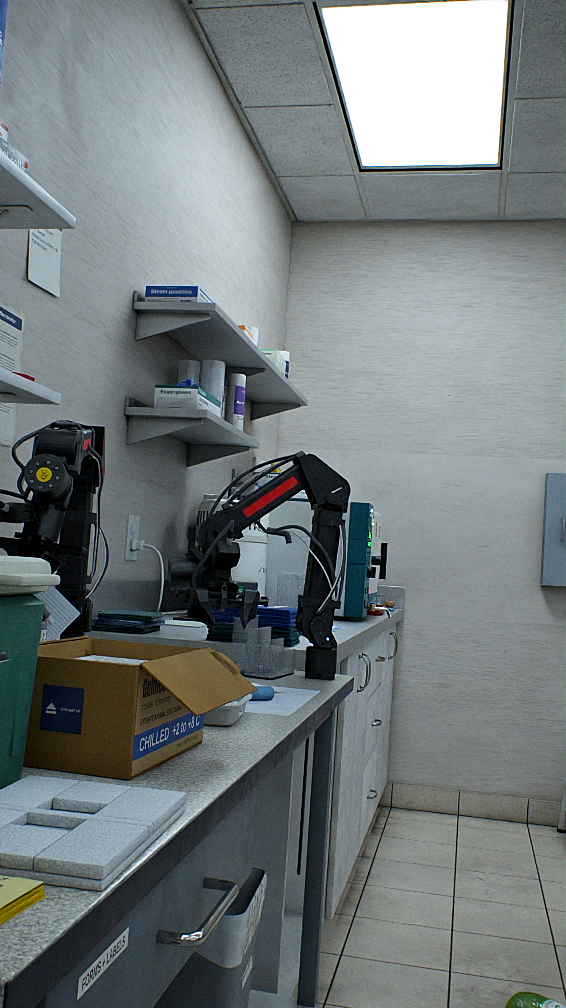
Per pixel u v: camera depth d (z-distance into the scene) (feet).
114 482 8.140
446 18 9.173
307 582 5.987
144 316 8.418
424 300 14.383
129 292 8.245
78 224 7.148
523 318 14.070
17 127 6.156
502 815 13.551
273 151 12.335
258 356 9.920
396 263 14.512
